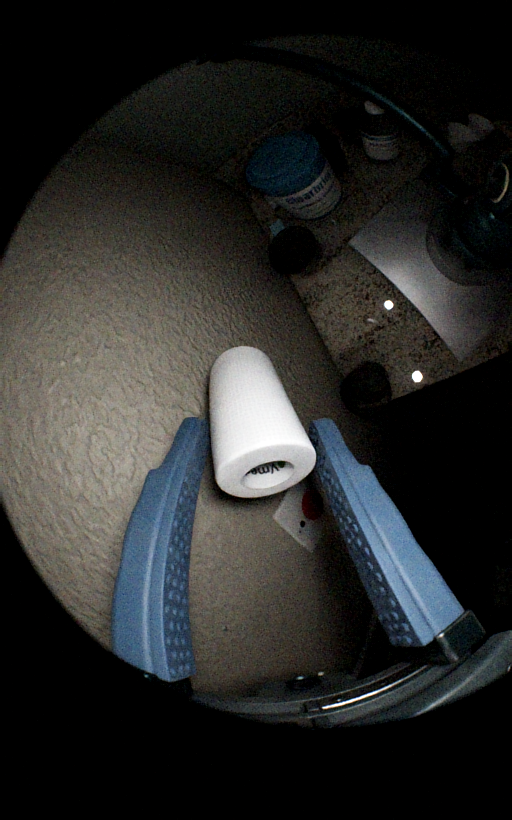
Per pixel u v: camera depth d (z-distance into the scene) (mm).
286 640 68
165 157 109
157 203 115
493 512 627
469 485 1350
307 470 83
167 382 114
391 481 489
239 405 73
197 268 167
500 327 266
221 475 60
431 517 1123
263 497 150
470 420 1182
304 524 165
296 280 365
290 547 144
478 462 1098
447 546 1725
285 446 65
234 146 178
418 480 956
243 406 72
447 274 251
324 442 78
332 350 394
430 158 179
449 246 210
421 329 325
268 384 89
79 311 54
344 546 209
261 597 90
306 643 76
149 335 108
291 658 52
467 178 167
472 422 1181
